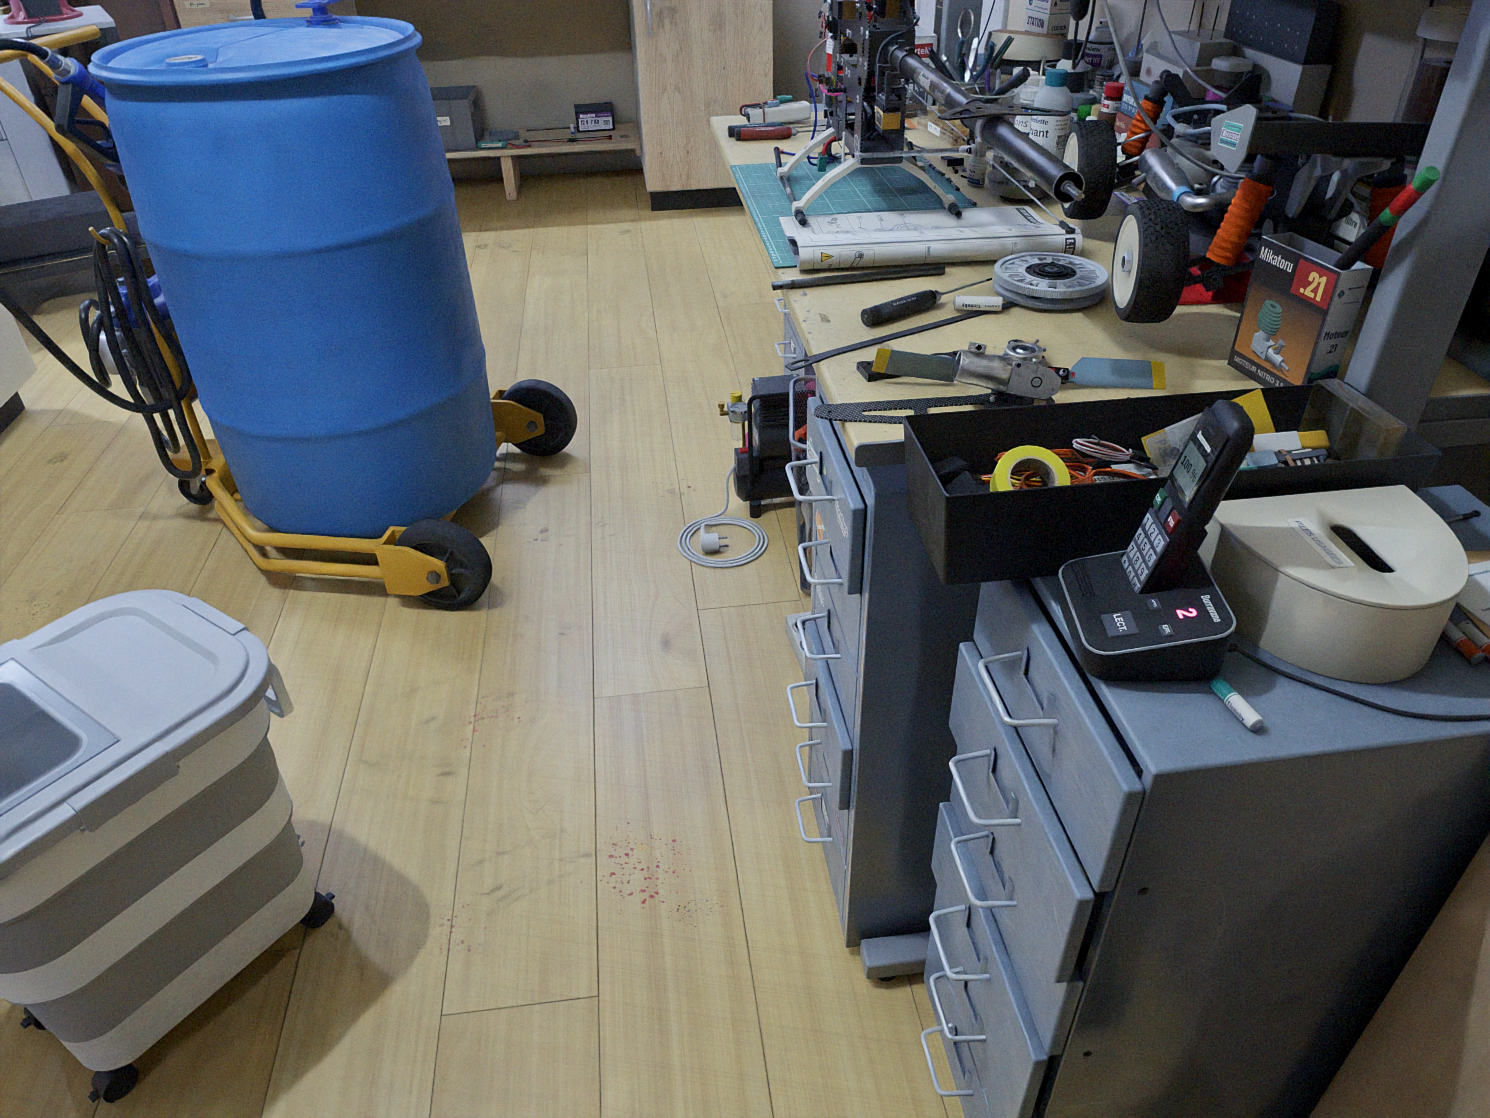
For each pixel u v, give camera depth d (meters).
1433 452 0.767
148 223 1.614
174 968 1.150
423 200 1.698
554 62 4.044
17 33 2.780
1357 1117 0.850
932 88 0.965
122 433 2.493
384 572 1.844
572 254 3.466
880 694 1.042
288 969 1.302
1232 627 0.667
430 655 1.796
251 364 1.691
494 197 4.028
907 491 0.854
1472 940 0.707
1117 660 0.678
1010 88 1.655
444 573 1.825
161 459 2.004
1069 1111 0.886
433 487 1.926
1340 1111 0.872
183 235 1.580
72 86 1.619
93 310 3.157
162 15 3.749
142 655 1.117
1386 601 0.650
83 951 1.030
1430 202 0.757
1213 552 0.742
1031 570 0.784
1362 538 0.711
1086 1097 0.874
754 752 1.594
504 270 3.356
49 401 2.646
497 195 4.049
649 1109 1.152
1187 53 1.397
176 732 1.022
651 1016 1.243
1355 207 0.993
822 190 1.298
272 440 1.776
